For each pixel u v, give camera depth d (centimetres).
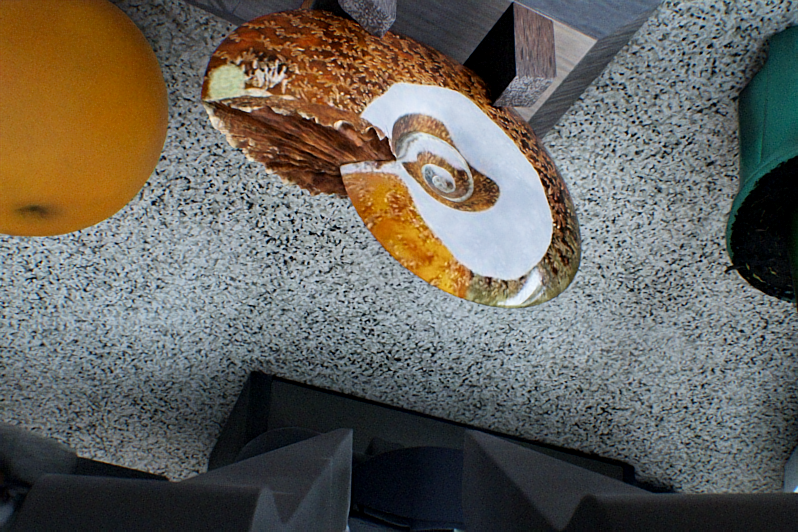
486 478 19.1
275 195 52.0
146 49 44.3
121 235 53.5
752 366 57.8
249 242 53.6
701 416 60.0
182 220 52.9
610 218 52.5
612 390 59.0
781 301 55.3
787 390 58.8
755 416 59.9
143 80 43.6
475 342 57.1
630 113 49.2
